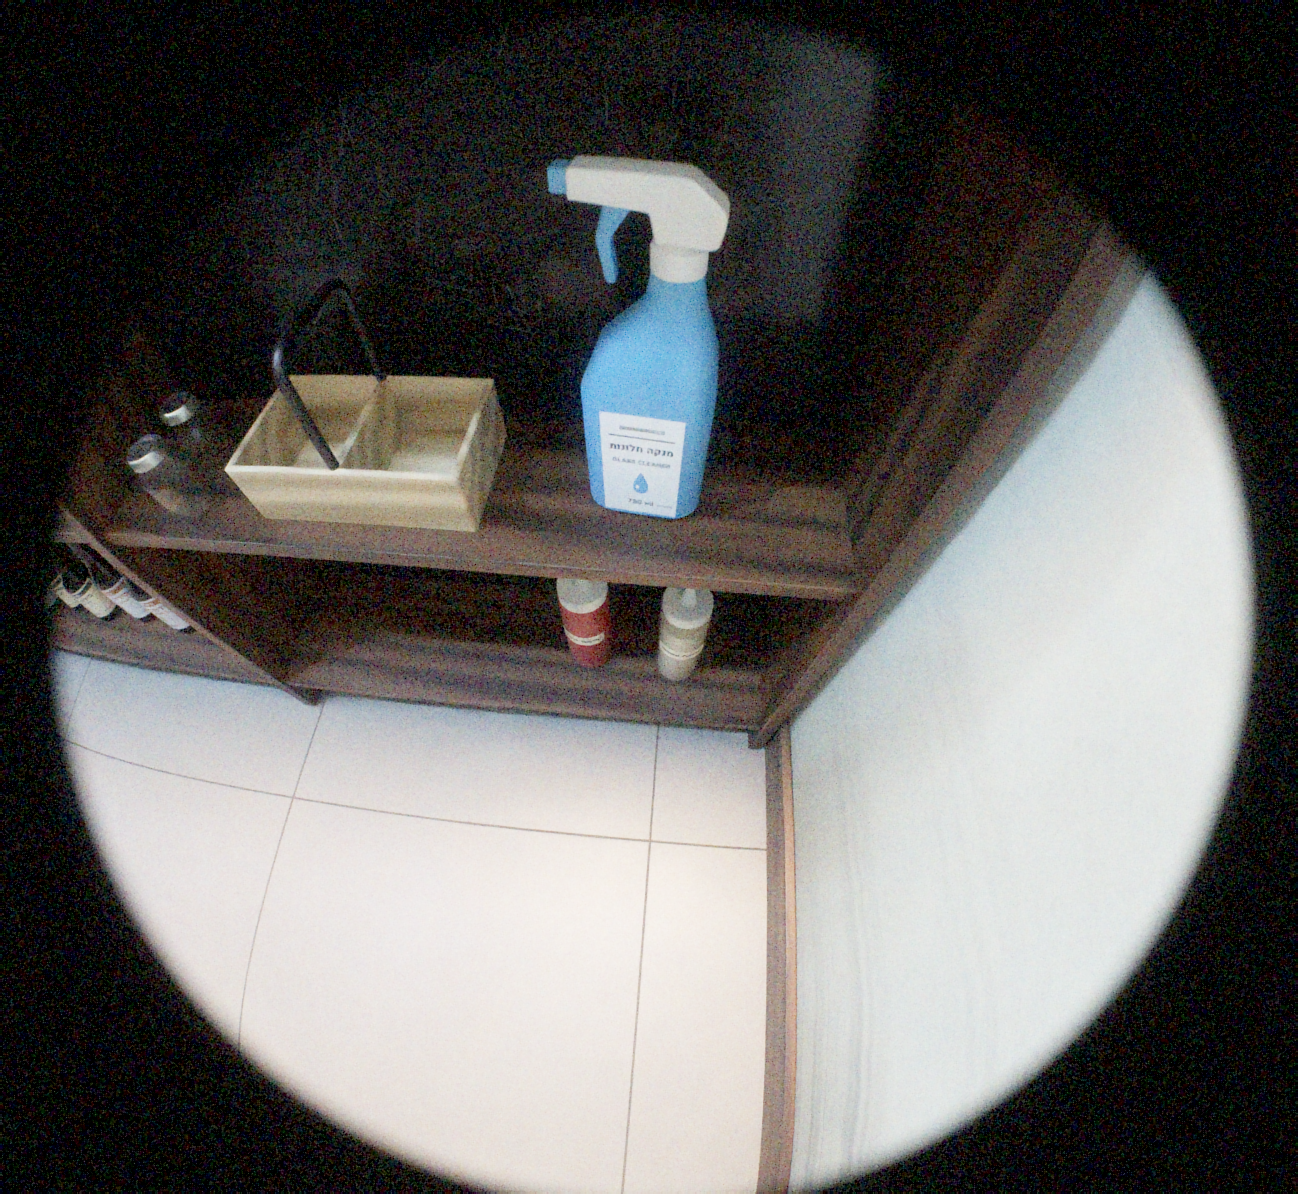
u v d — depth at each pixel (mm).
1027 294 239
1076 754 245
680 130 335
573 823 822
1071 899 231
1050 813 257
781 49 280
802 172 352
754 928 755
